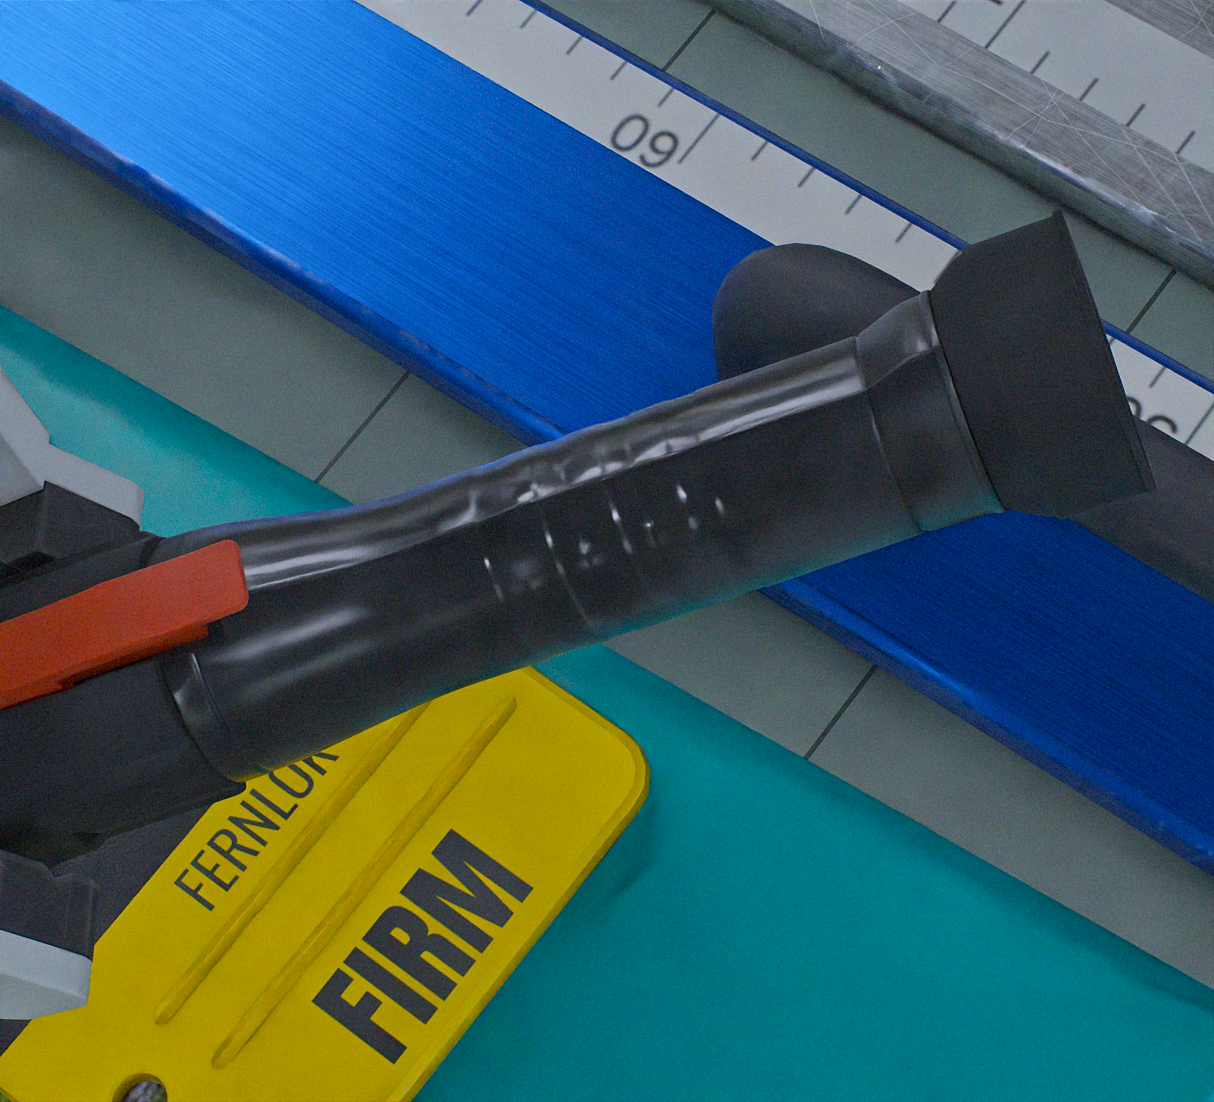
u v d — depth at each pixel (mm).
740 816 475
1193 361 512
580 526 343
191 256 542
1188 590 468
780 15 540
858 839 471
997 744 487
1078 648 466
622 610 350
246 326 535
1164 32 529
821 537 344
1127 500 422
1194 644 464
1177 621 466
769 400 341
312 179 517
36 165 554
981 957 461
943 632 469
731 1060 458
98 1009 462
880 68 533
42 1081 458
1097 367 326
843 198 504
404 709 360
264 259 513
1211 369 511
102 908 468
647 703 484
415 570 348
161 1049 458
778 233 503
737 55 548
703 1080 457
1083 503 347
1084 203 523
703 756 480
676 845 474
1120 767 457
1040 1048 454
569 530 344
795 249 448
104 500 374
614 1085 458
